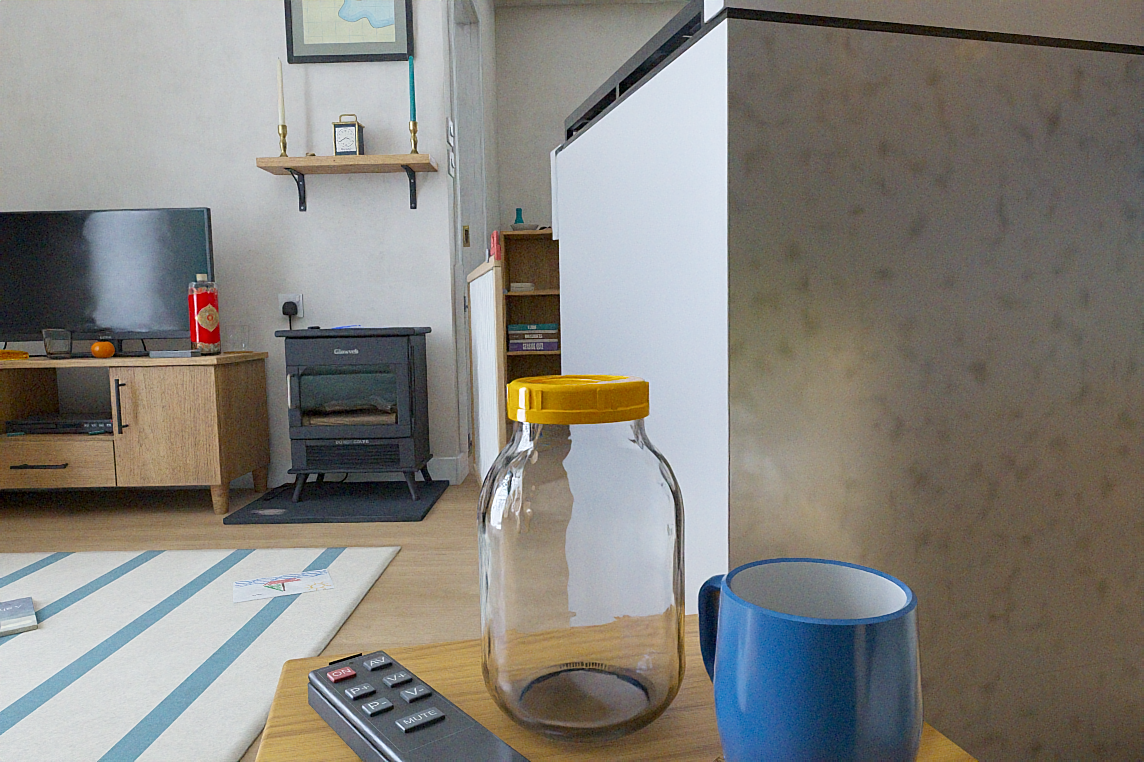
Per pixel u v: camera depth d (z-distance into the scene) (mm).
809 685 294
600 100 1170
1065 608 950
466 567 1895
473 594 1709
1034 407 912
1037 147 883
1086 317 922
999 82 862
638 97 1011
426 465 2736
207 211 2536
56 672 1352
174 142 2752
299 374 2469
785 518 836
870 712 293
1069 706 964
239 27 2713
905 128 836
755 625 307
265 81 2728
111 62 2730
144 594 1734
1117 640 977
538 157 4598
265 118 2740
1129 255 931
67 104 2745
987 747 935
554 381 419
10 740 1133
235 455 2525
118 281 2559
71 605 1675
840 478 850
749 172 792
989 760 938
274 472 2839
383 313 2796
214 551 2049
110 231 2545
